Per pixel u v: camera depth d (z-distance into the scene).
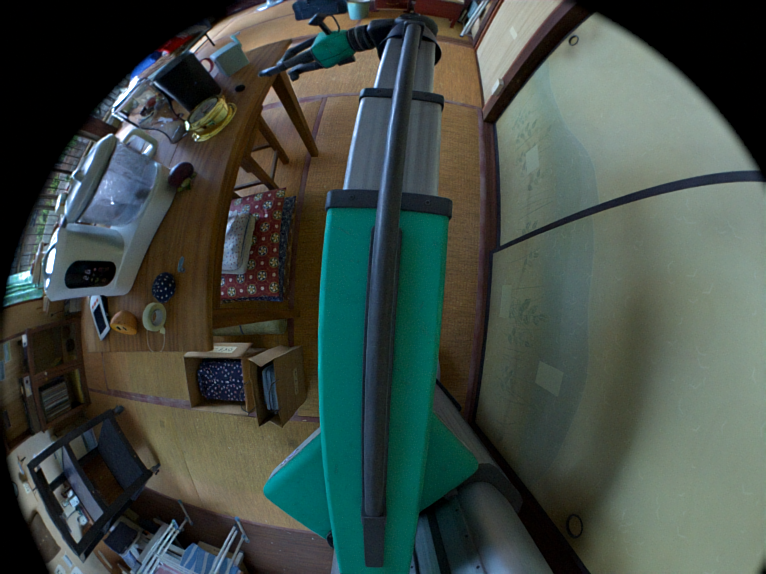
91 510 0.473
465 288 1.069
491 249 1.034
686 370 0.227
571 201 0.501
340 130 0.803
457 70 0.695
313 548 1.391
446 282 1.055
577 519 0.451
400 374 0.187
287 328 1.037
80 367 0.786
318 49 0.119
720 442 0.142
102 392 0.937
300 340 1.056
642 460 0.304
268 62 0.184
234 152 0.281
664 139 0.127
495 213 0.986
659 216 0.226
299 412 1.139
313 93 0.694
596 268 0.434
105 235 0.166
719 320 0.151
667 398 0.266
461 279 1.057
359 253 0.162
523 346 0.786
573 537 0.437
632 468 0.325
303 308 1.023
